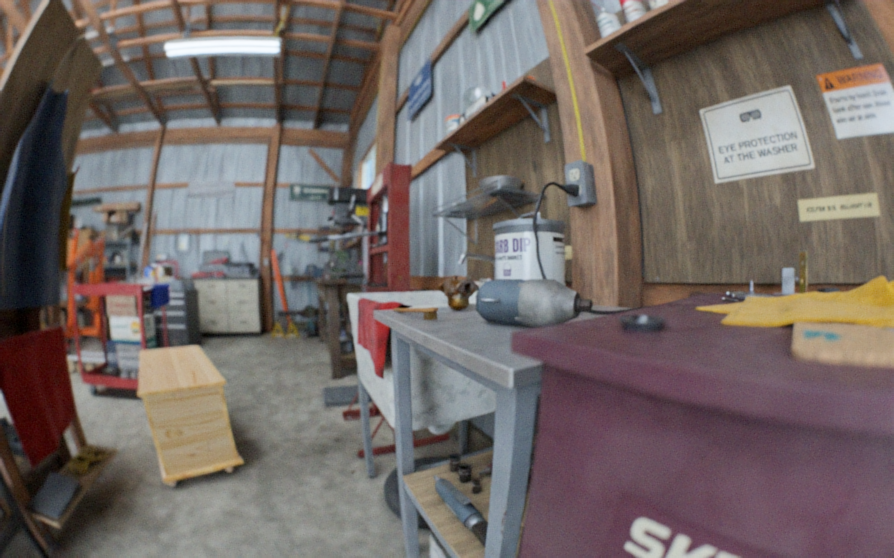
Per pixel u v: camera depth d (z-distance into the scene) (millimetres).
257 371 2567
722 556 60
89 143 2846
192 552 499
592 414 162
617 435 143
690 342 140
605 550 128
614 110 661
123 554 312
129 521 467
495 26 1249
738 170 420
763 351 96
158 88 2747
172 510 647
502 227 679
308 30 3245
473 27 1363
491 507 300
